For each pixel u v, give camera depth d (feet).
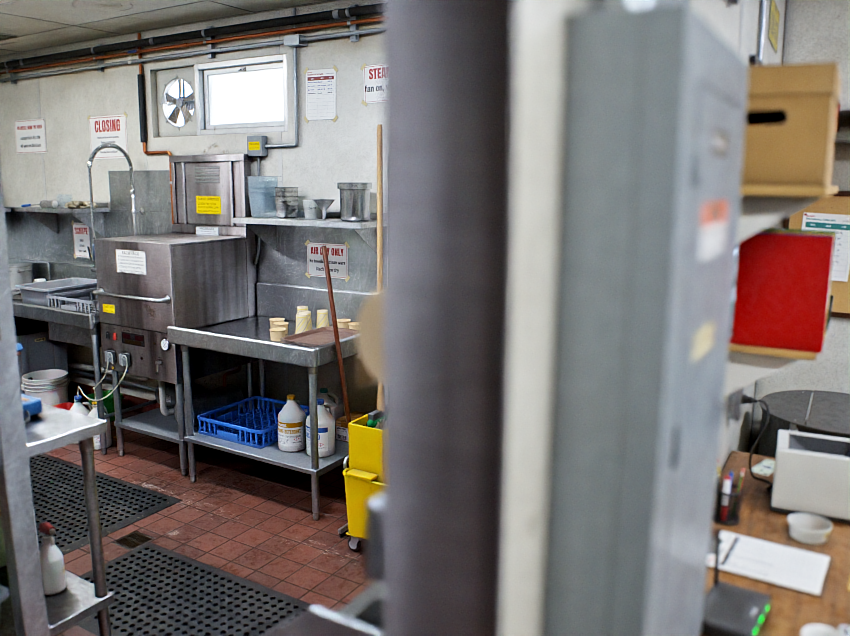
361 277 13.961
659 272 2.792
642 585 3.022
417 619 3.042
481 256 2.630
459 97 2.576
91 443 8.281
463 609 2.914
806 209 9.915
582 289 2.959
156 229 16.689
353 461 11.124
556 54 2.793
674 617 3.634
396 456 2.963
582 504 3.105
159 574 10.560
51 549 8.601
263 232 14.534
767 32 8.244
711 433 4.033
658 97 2.692
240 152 15.034
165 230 16.539
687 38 2.612
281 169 14.546
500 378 2.668
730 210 3.833
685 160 2.761
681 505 3.434
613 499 3.030
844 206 9.670
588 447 3.051
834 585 5.845
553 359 3.070
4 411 6.978
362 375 3.994
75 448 15.587
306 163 14.212
